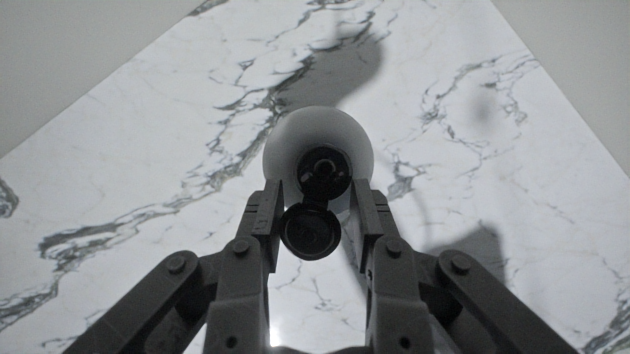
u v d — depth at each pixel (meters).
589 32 0.422
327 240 0.117
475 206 0.517
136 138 0.510
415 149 0.516
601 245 0.520
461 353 0.075
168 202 0.510
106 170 0.509
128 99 0.510
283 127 0.147
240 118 0.513
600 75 0.448
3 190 0.507
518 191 0.518
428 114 0.517
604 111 0.480
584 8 0.408
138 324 0.063
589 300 0.519
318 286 0.513
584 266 0.519
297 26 0.515
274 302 0.512
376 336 0.055
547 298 0.518
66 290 0.507
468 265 0.074
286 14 0.515
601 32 0.410
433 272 0.080
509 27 0.520
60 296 0.507
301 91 0.514
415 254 0.086
